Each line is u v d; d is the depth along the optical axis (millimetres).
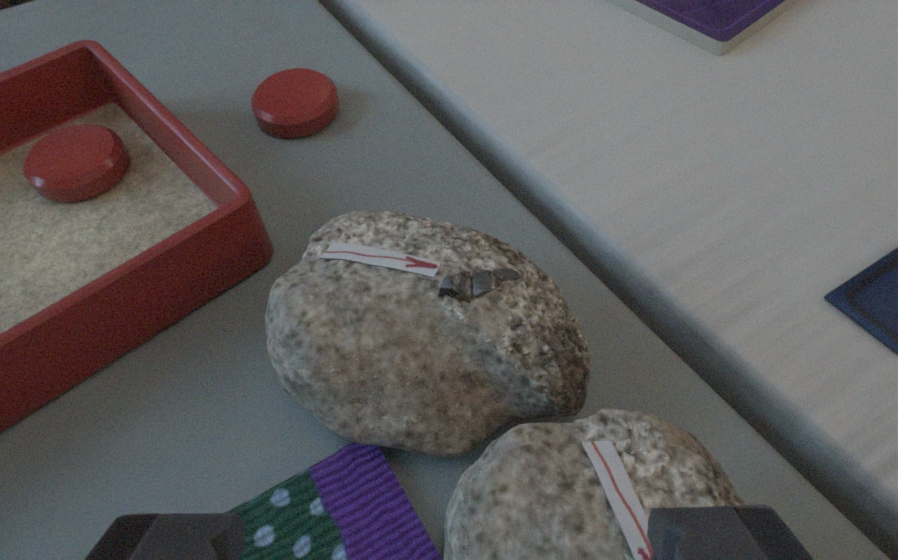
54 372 203
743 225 234
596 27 302
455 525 145
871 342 206
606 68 286
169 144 252
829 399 196
